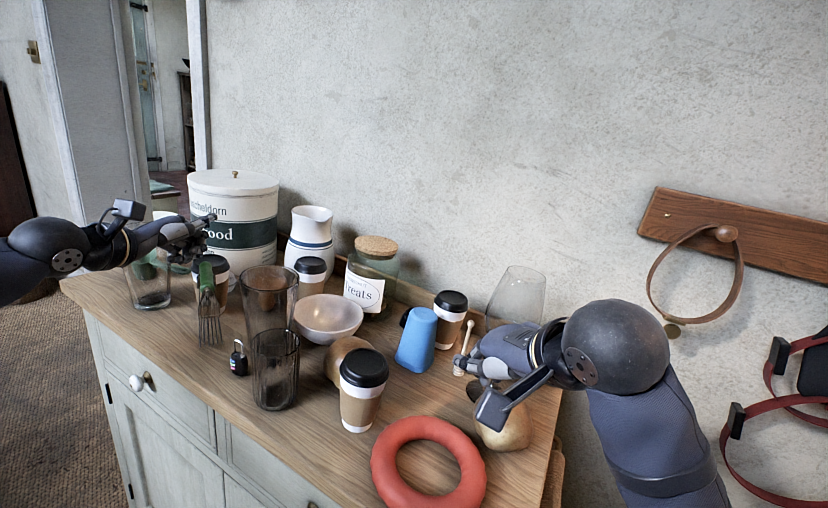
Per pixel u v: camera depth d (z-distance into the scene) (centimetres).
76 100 151.2
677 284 59.2
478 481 41.9
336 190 88.9
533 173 65.5
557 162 63.1
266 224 83.4
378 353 48.5
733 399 59.6
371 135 79.9
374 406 47.0
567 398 74.1
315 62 81.8
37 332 164.8
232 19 90.4
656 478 24.7
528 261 70.4
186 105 451.9
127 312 64.4
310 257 74.1
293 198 96.8
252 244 82.1
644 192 58.0
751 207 50.7
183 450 67.3
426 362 62.7
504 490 44.7
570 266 66.8
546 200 65.7
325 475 42.7
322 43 79.5
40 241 39.3
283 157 94.6
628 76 54.9
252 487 57.4
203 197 75.4
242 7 87.8
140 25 389.6
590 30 55.6
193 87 102.8
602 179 60.4
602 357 24.7
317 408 51.8
